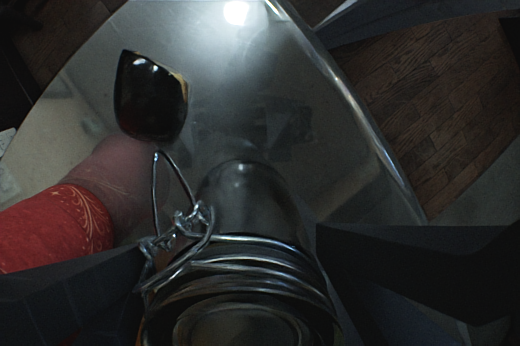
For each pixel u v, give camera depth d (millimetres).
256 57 123
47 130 129
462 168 998
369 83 899
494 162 996
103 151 133
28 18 676
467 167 998
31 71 833
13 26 765
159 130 111
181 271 59
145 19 116
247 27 119
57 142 131
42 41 802
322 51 127
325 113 132
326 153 137
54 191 119
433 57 869
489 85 896
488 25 817
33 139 129
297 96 129
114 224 145
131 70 98
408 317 53
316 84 128
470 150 976
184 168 137
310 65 125
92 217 124
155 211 81
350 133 135
